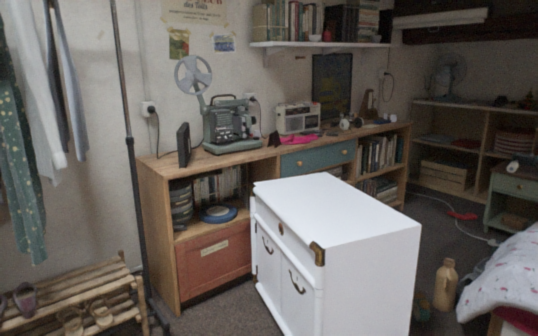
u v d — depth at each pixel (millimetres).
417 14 2586
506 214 2331
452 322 1588
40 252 1103
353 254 1138
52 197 1542
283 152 1809
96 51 1527
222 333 1541
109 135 1634
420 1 2552
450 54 3211
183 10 1722
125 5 1560
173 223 1696
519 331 1349
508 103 2789
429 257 2103
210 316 1644
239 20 1925
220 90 1944
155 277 1807
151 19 1640
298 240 1250
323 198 1464
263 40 1889
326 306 1151
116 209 1727
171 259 1553
